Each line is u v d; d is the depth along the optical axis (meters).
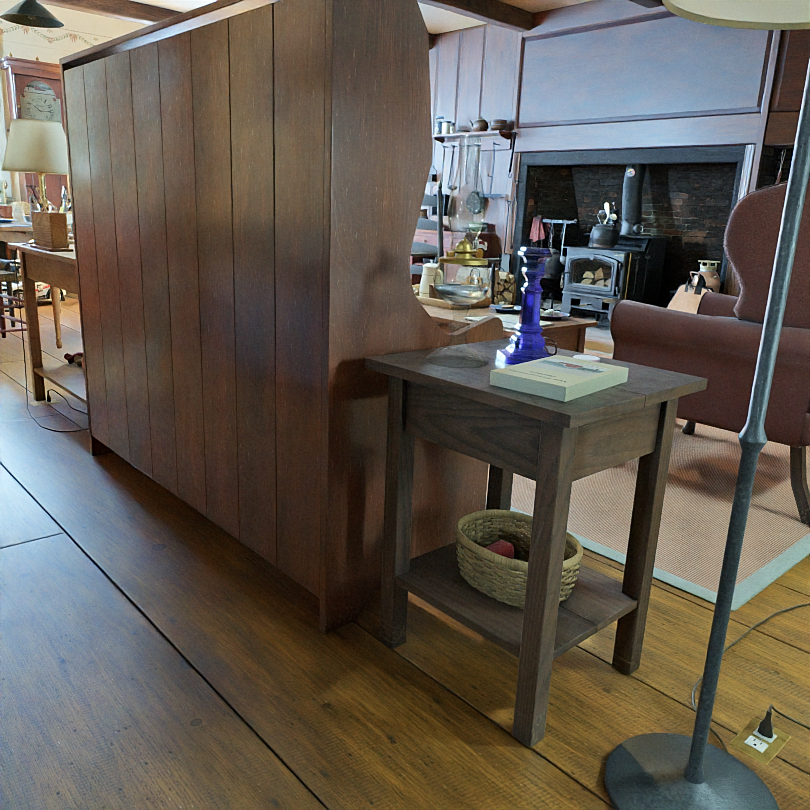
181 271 1.905
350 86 1.352
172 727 1.323
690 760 1.187
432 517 1.789
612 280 5.753
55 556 1.929
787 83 4.860
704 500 2.485
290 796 1.181
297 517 1.646
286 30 1.408
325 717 1.366
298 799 1.176
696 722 1.169
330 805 1.167
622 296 5.775
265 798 1.175
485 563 1.445
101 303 2.381
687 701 1.455
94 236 2.339
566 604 1.454
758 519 2.345
